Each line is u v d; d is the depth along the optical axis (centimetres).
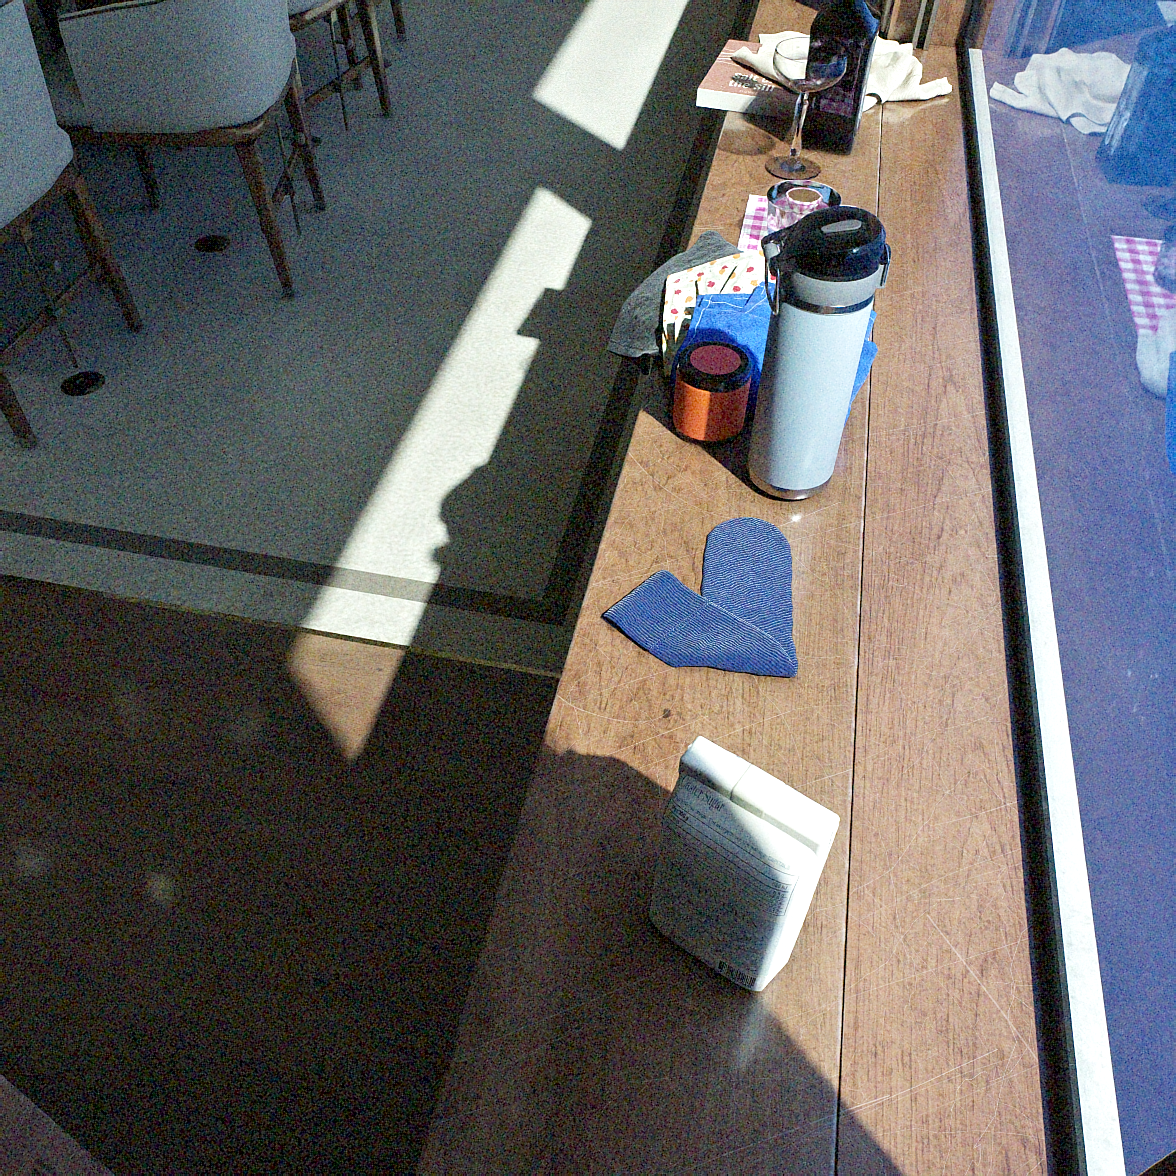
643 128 318.6
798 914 59.7
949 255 128.5
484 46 362.9
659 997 64.9
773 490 95.8
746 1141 59.4
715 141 313.1
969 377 110.9
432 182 292.0
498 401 223.0
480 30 373.4
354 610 181.2
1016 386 110.4
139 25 203.4
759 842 55.6
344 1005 134.3
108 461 207.5
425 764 159.7
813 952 67.1
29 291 250.1
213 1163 121.5
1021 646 83.5
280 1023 132.6
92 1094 126.5
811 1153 59.0
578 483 205.1
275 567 188.1
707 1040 63.2
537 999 64.7
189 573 186.7
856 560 91.7
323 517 197.3
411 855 149.1
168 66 209.0
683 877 60.7
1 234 191.1
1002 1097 61.2
